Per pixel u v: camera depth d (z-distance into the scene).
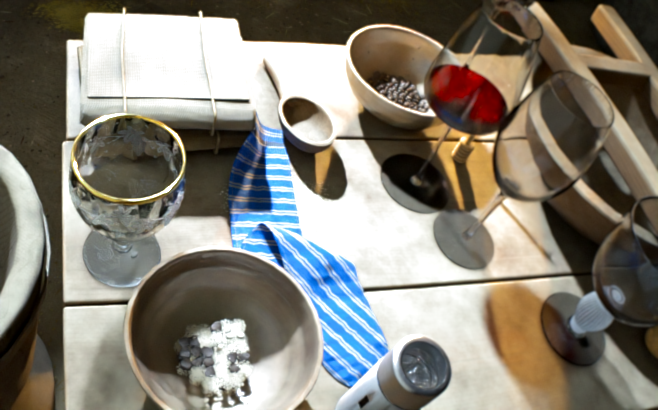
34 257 0.631
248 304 0.545
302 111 0.709
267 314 0.538
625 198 0.676
